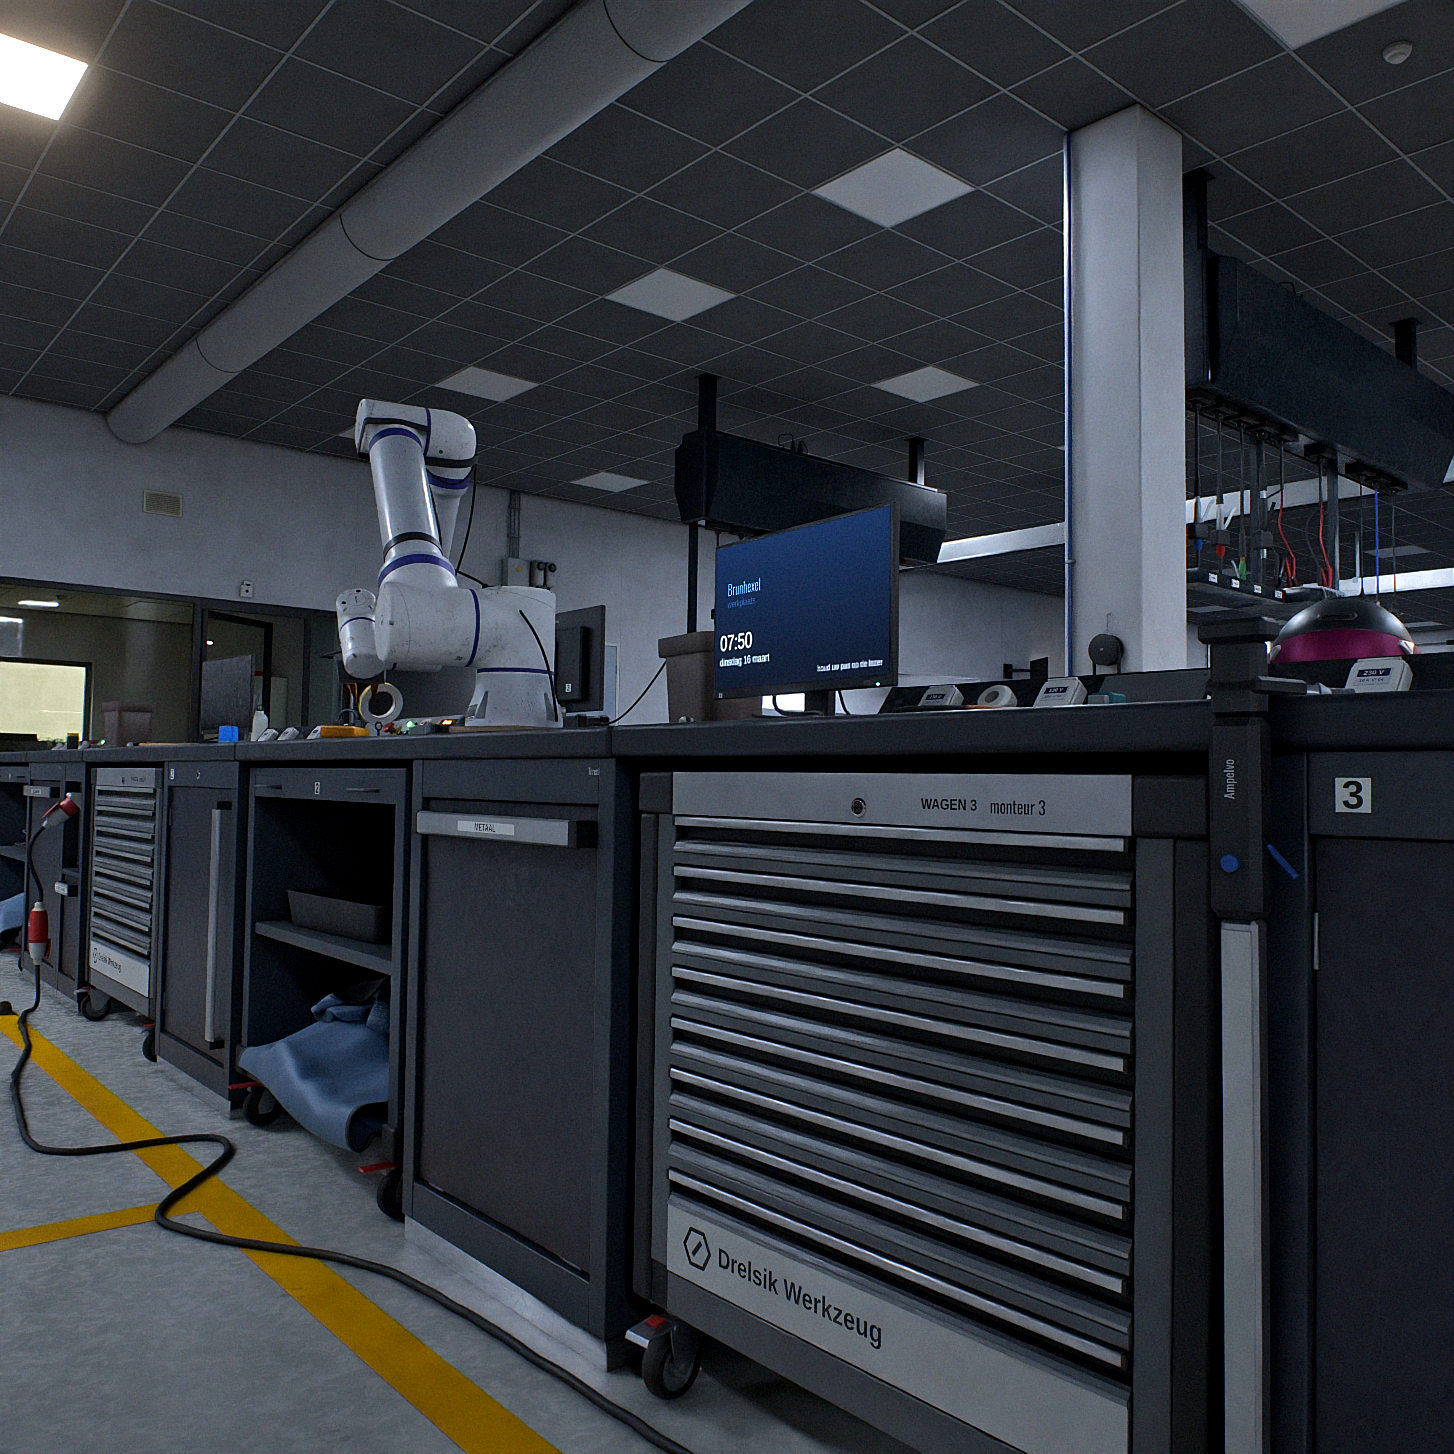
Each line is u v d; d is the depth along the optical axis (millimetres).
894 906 1472
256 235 6568
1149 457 5114
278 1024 3157
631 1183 1875
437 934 2323
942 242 6548
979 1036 1338
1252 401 5811
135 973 3895
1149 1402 1171
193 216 6345
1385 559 15263
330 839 3263
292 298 6989
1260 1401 1043
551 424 10051
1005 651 17829
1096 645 5122
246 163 5785
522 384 9013
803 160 5702
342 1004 2966
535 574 12348
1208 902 1147
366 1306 2051
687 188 5992
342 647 2986
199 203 6198
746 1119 1634
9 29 4725
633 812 1898
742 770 2050
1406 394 6824
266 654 11240
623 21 4422
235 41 4807
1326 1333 1044
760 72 4985
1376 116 5210
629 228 6441
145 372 8847
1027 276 6967
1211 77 4956
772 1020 1600
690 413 9696
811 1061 1535
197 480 10359
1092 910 1237
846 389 9042
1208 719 1129
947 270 6907
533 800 2056
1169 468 5221
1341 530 13621
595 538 13075
